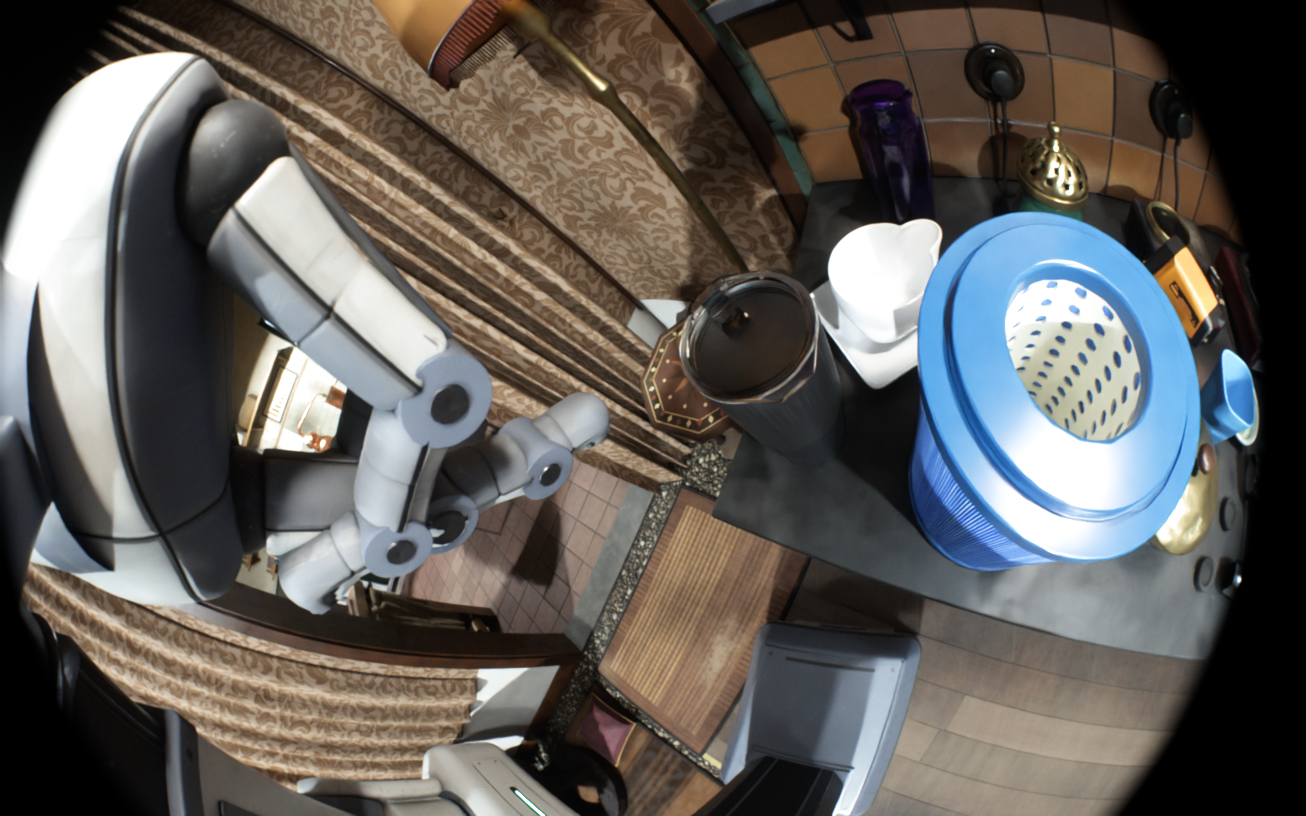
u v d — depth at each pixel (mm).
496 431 2732
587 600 1554
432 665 944
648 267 1060
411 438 54
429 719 892
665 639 1236
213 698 354
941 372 122
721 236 561
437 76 268
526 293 926
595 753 1120
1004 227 109
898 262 329
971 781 315
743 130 486
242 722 396
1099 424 82
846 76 293
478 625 1712
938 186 341
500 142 724
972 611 190
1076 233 71
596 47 415
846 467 332
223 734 317
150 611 272
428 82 551
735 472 416
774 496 373
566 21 372
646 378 1075
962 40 146
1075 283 78
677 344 1017
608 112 553
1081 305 81
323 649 684
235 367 2155
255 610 573
